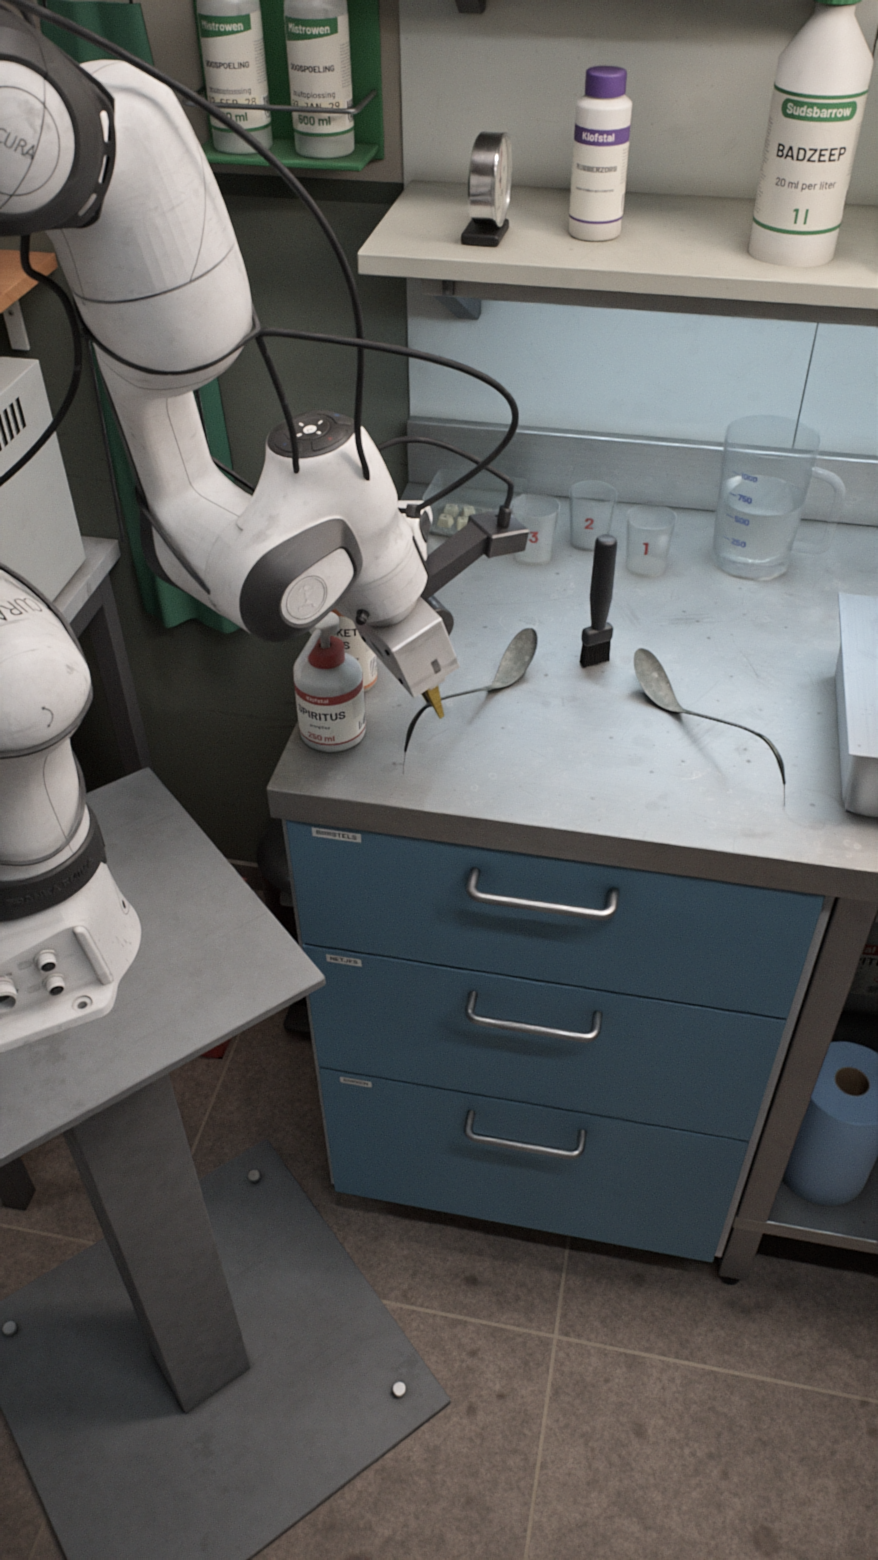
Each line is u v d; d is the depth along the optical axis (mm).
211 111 689
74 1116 927
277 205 1450
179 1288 1404
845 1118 1477
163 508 961
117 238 705
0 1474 1553
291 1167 1873
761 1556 1479
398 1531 1502
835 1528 1501
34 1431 1579
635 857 1147
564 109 1316
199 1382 1567
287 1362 1642
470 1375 1640
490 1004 1353
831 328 1413
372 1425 1582
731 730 1248
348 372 1574
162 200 701
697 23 1239
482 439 1576
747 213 1298
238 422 1656
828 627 1383
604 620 1290
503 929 1263
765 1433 1583
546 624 1391
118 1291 1717
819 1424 1591
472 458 1045
